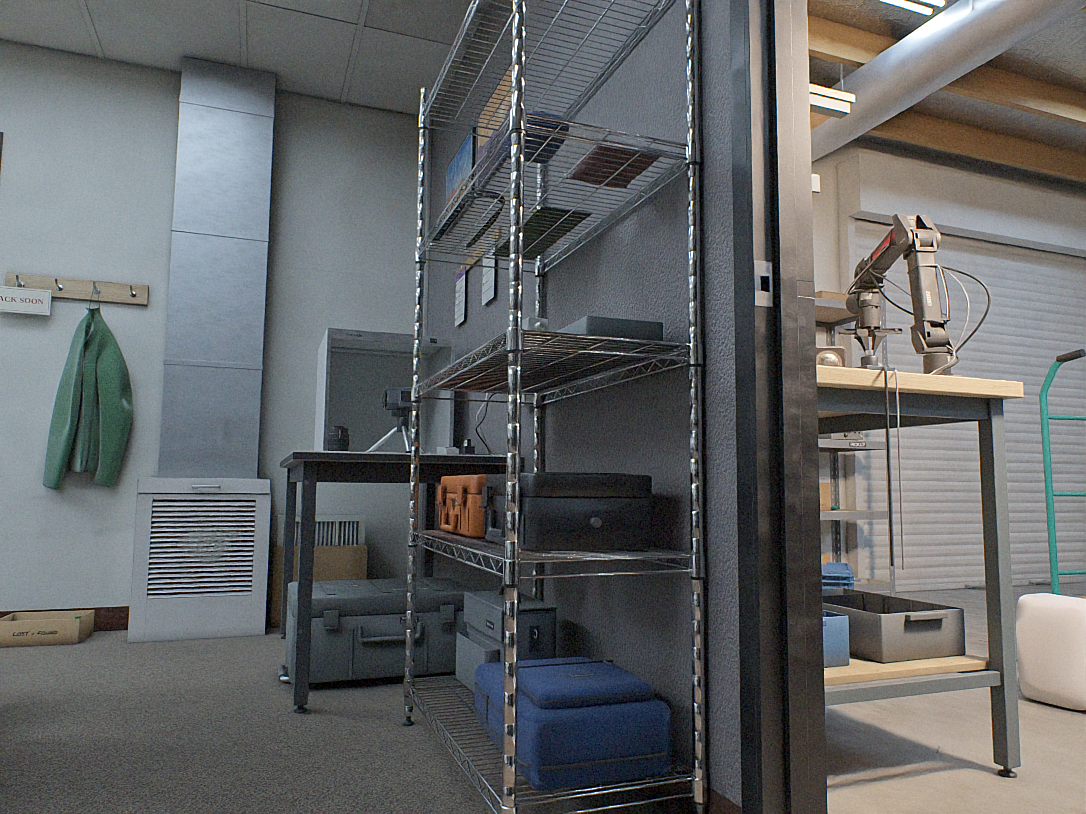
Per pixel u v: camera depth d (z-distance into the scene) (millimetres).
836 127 3972
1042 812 1523
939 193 5047
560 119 1397
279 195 3713
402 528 3786
